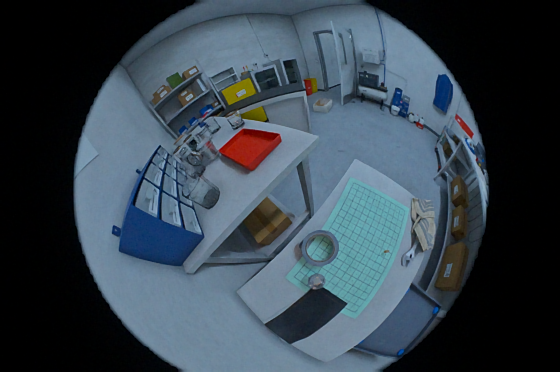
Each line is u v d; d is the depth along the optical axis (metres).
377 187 0.369
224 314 0.195
